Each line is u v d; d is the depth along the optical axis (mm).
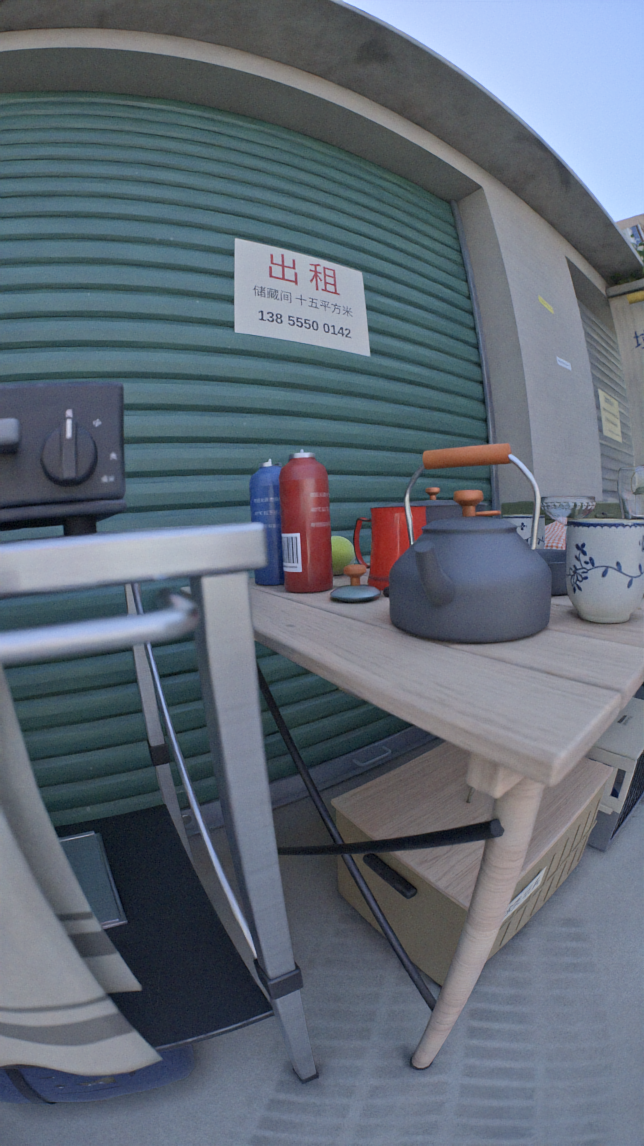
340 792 1099
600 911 506
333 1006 432
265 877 213
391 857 552
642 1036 186
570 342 1482
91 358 740
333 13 437
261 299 924
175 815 642
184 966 309
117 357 769
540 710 182
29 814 121
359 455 1116
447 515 635
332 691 1138
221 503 931
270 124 853
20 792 119
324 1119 201
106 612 811
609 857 644
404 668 261
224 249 860
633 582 280
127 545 158
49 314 680
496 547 302
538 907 559
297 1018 244
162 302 801
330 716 1147
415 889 496
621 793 652
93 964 131
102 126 611
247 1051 334
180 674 915
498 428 1397
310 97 748
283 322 962
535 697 197
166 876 458
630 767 642
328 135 937
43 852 123
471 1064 269
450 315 1290
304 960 540
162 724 885
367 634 344
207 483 907
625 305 1774
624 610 290
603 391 2101
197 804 391
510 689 212
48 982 76
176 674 907
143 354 799
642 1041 176
